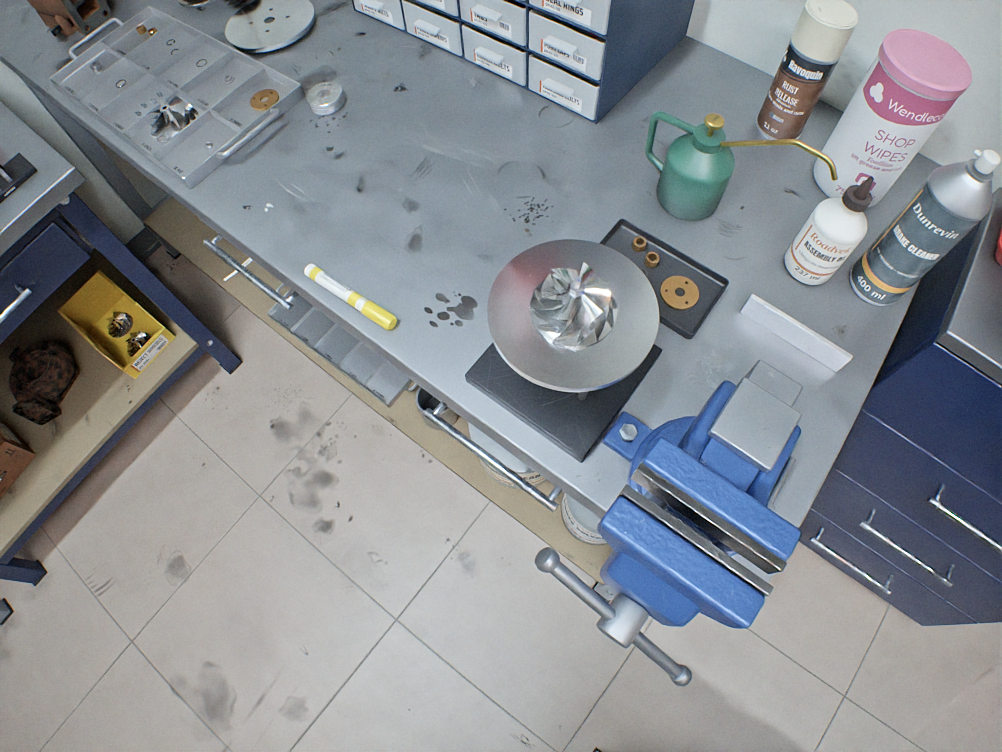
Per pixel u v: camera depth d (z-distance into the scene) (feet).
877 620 4.259
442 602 4.422
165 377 4.581
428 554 4.577
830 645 4.201
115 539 4.633
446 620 4.365
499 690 4.148
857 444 2.853
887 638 4.197
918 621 3.920
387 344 2.047
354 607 4.411
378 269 2.180
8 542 3.978
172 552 4.591
